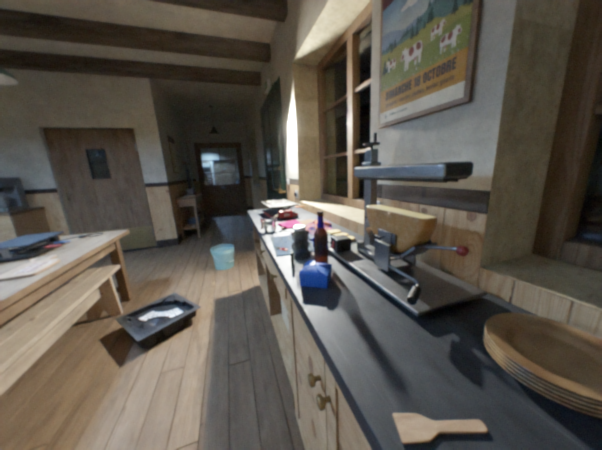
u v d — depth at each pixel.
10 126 3.239
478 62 0.646
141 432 1.149
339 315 0.615
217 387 1.372
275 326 1.711
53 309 1.489
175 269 3.151
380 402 0.383
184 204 4.482
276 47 2.629
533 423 0.341
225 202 7.458
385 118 1.012
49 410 1.283
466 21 0.649
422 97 0.817
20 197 3.267
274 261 1.046
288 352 1.459
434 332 0.536
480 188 0.680
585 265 0.666
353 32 1.614
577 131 0.651
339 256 0.968
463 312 0.602
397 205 1.027
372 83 1.093
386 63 0.967
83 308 1.824
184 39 2.592
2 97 3.157
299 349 0.870
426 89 0.798
